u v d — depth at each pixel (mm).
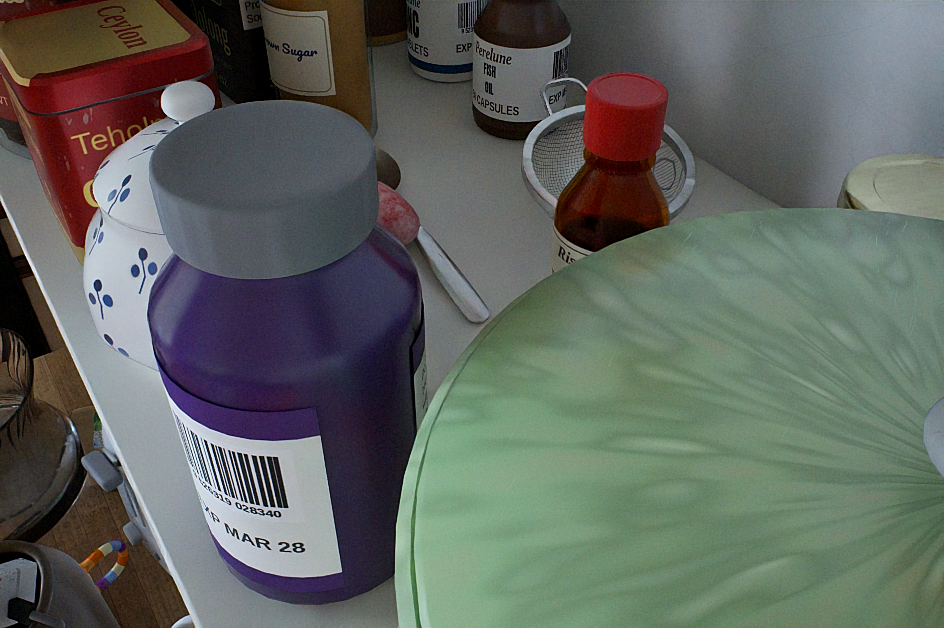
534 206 404
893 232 218
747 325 184
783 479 152
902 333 182
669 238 217
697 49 416
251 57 455
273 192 177
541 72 425
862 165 301
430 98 485
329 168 184
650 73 448
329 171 183
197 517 271
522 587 141
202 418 202
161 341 197
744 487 151
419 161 434
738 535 144
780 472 153
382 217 356
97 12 360
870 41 339
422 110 474
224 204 173
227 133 195
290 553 228
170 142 191
